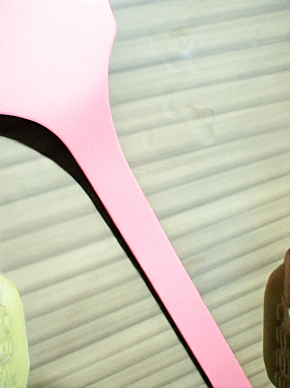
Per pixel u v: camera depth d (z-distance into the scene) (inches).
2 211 5.88
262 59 7.11
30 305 6.11
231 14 6.84
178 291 6.83
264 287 7.49
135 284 6.64
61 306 6.27
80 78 5.81
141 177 6.54
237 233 7.21
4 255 5.93
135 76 6.38
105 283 6.47
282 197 7.47
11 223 5.93
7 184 5.87
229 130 7.00
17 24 5.51
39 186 6.02
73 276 6.29
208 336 7.09
